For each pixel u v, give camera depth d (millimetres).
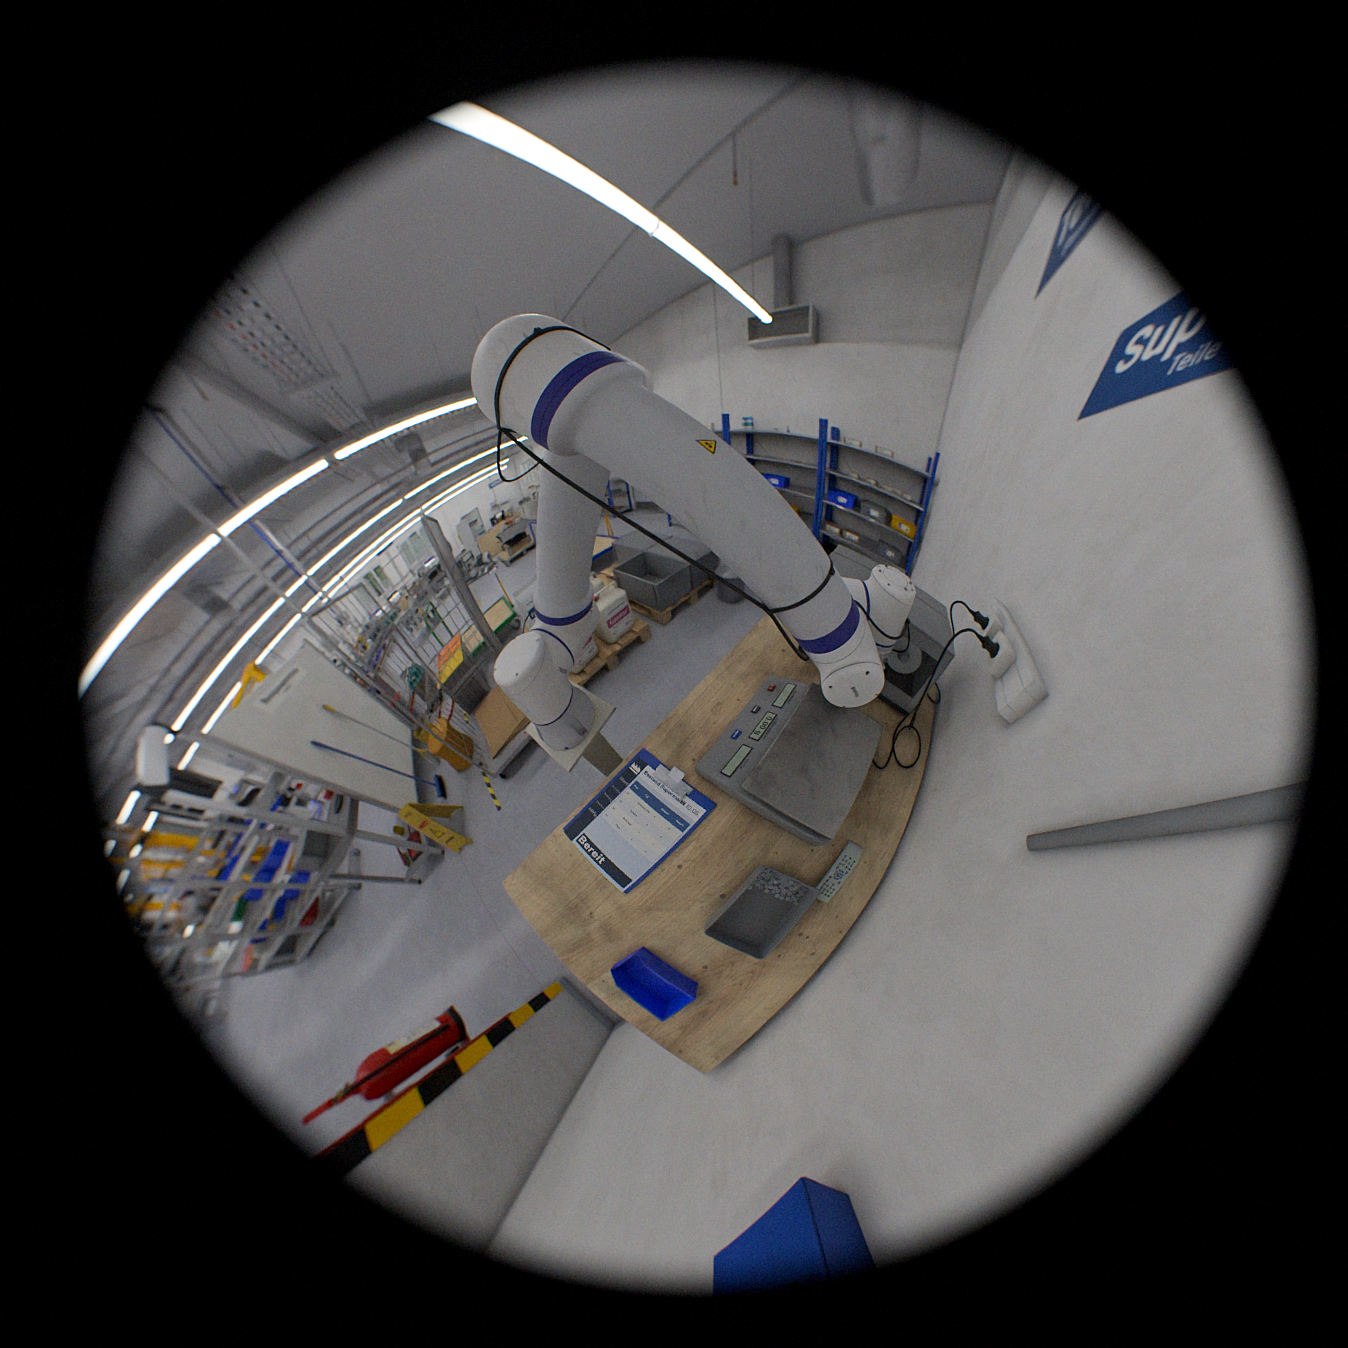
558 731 592
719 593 2384
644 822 515
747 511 182
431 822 753
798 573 218
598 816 521
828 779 446
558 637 546
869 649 286
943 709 566
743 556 218
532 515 7051
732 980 232
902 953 120
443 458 1581
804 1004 147
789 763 479
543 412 88
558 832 488
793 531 198
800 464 1863
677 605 2248
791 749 497
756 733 565
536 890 367
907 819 422
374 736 734
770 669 761
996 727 244
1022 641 189
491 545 4874
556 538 353
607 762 885
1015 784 134
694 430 137
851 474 1635
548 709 532
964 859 161
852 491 2094
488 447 2351
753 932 322
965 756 331
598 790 568
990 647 250
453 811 1107
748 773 500
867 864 380
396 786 756
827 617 248
